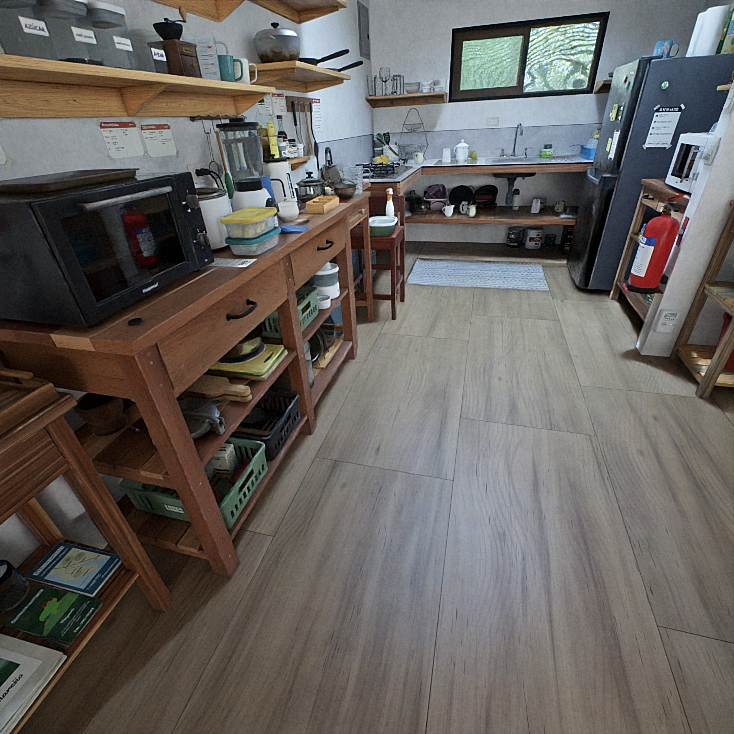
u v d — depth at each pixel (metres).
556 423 1.831
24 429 0.726
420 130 3.936
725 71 2.249
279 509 1.493
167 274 0.979
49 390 0.774
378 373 2.265
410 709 0.969
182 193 1.003
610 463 1.610
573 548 1.305
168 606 1.200
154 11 1.366
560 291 3.167
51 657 0.884
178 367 0.941
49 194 0.743
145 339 0.803
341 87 3.087
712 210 1.858
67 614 0.978
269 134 1.977
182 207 1.008
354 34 3.243
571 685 0.995
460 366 2.288
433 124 3.880
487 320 2.782
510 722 0.940
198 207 1.064
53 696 1.026
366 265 2.623
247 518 1.466
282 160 1.793
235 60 1.587
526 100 3.590
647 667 1.019
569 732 0.920
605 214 2.774
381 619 1.147
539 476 1.570
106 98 1.205
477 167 3.387
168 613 1.189
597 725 0.928
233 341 1.159
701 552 1.273
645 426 1.786
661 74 2.324
